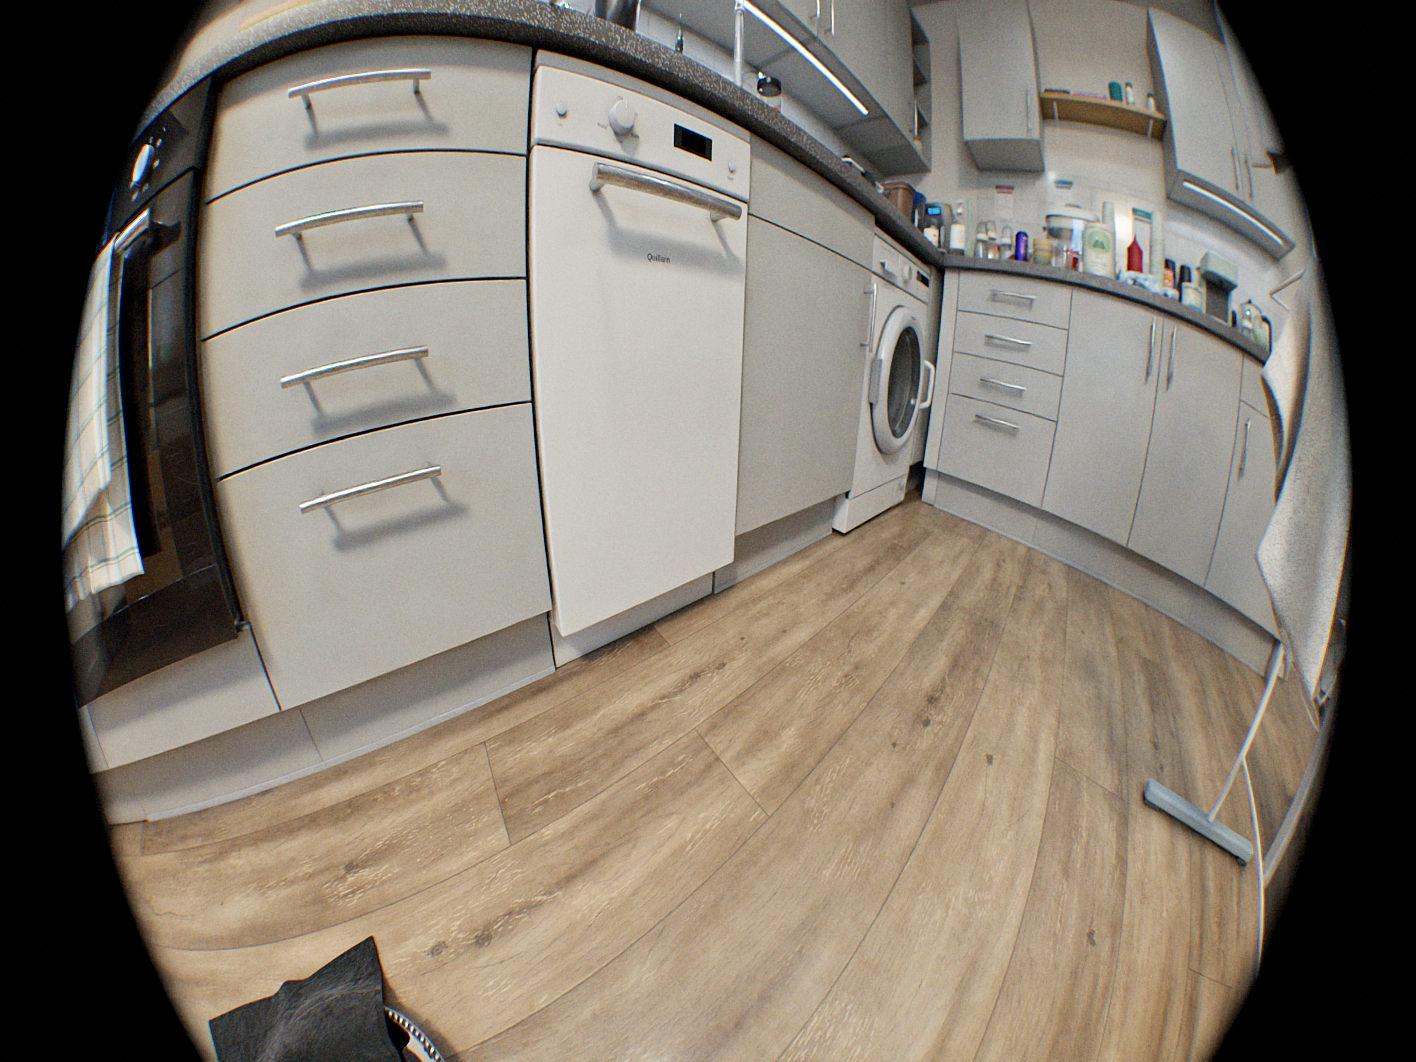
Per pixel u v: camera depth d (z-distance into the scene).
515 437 0.534
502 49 0.356
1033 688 0.692
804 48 1.038
